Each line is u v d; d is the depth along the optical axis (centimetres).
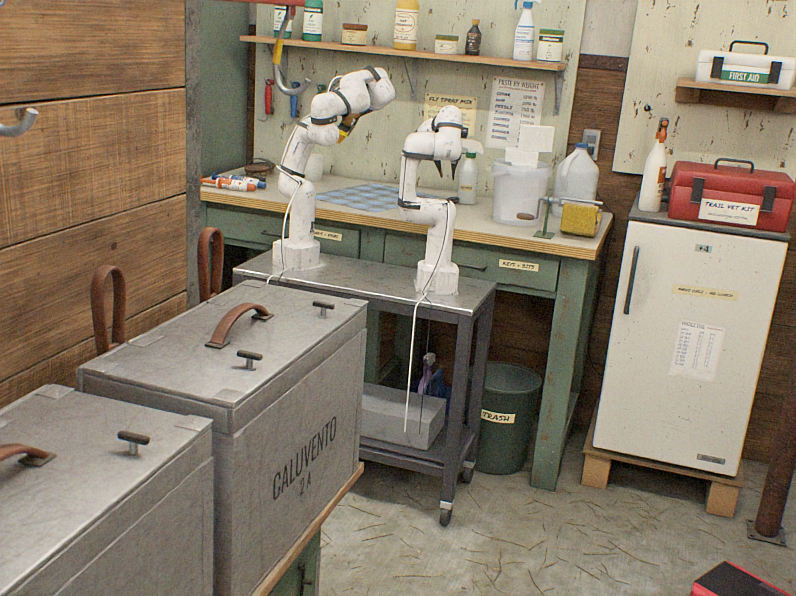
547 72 319.9
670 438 292.1
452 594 246.2
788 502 309.8
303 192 275.4
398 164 348.1
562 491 305.2
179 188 184.2
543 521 285.9
